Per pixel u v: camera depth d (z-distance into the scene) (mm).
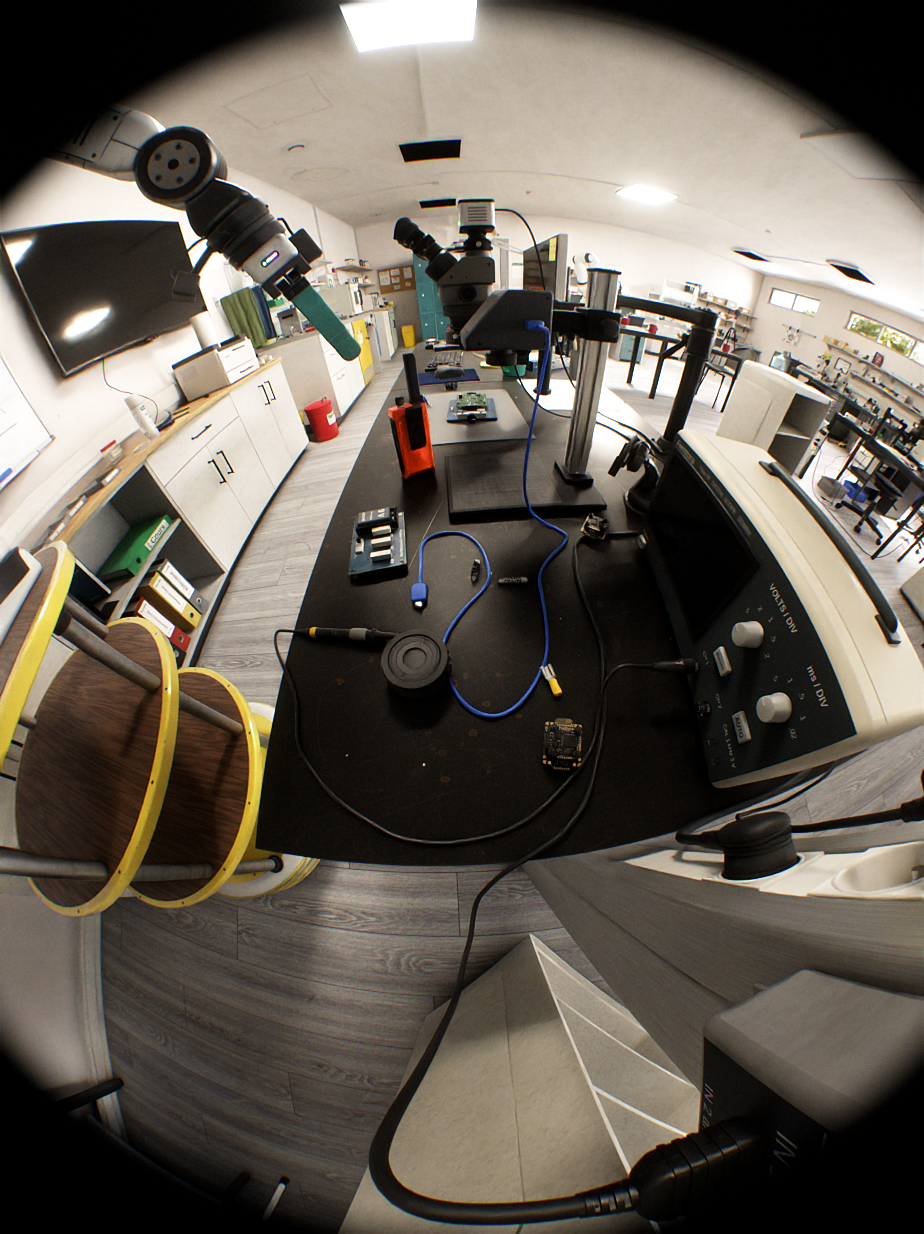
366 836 216
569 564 363
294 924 646
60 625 206
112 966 396
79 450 658
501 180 1732
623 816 215
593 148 880
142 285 601
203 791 482
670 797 218
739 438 1327
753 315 3776
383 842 214
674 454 257
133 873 225
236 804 474
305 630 318
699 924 77
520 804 227
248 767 516
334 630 314
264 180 924
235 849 426
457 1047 298
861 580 126
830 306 2035
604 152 907
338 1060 394
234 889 549
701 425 2437
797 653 134
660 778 228
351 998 527
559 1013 271
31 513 504
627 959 123
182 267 762
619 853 241
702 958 68
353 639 311
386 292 4181
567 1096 121
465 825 221
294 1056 380
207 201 77
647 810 215
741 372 1114
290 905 679
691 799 214
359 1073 373
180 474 995
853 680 97
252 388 1390
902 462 947
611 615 321
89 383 618
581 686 280
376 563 362
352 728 267
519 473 456
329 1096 304
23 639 148
